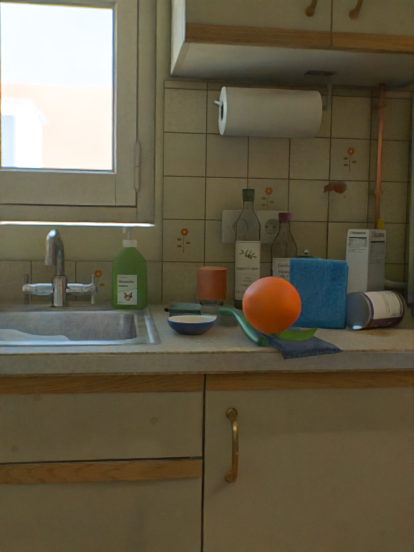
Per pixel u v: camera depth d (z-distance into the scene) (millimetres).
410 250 1631
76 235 1588
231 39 1274
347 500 1115
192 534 1082
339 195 1656
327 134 1638
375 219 1637
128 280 1476
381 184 1668
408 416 1116
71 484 1048
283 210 1639
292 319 1059
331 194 1653
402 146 1667
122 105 1601
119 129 1604
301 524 1107
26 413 1028
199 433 1069
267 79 1595
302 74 1537
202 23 1268
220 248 1626
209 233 1619
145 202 1633
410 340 1154
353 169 1655
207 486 1079
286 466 1094
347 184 1656
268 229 1612
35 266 1569
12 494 1036
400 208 1680
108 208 1622
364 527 1123
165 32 1575
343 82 1615
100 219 1622
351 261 1447
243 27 1275
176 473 1066
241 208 1625
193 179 1602
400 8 1318
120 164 1612
